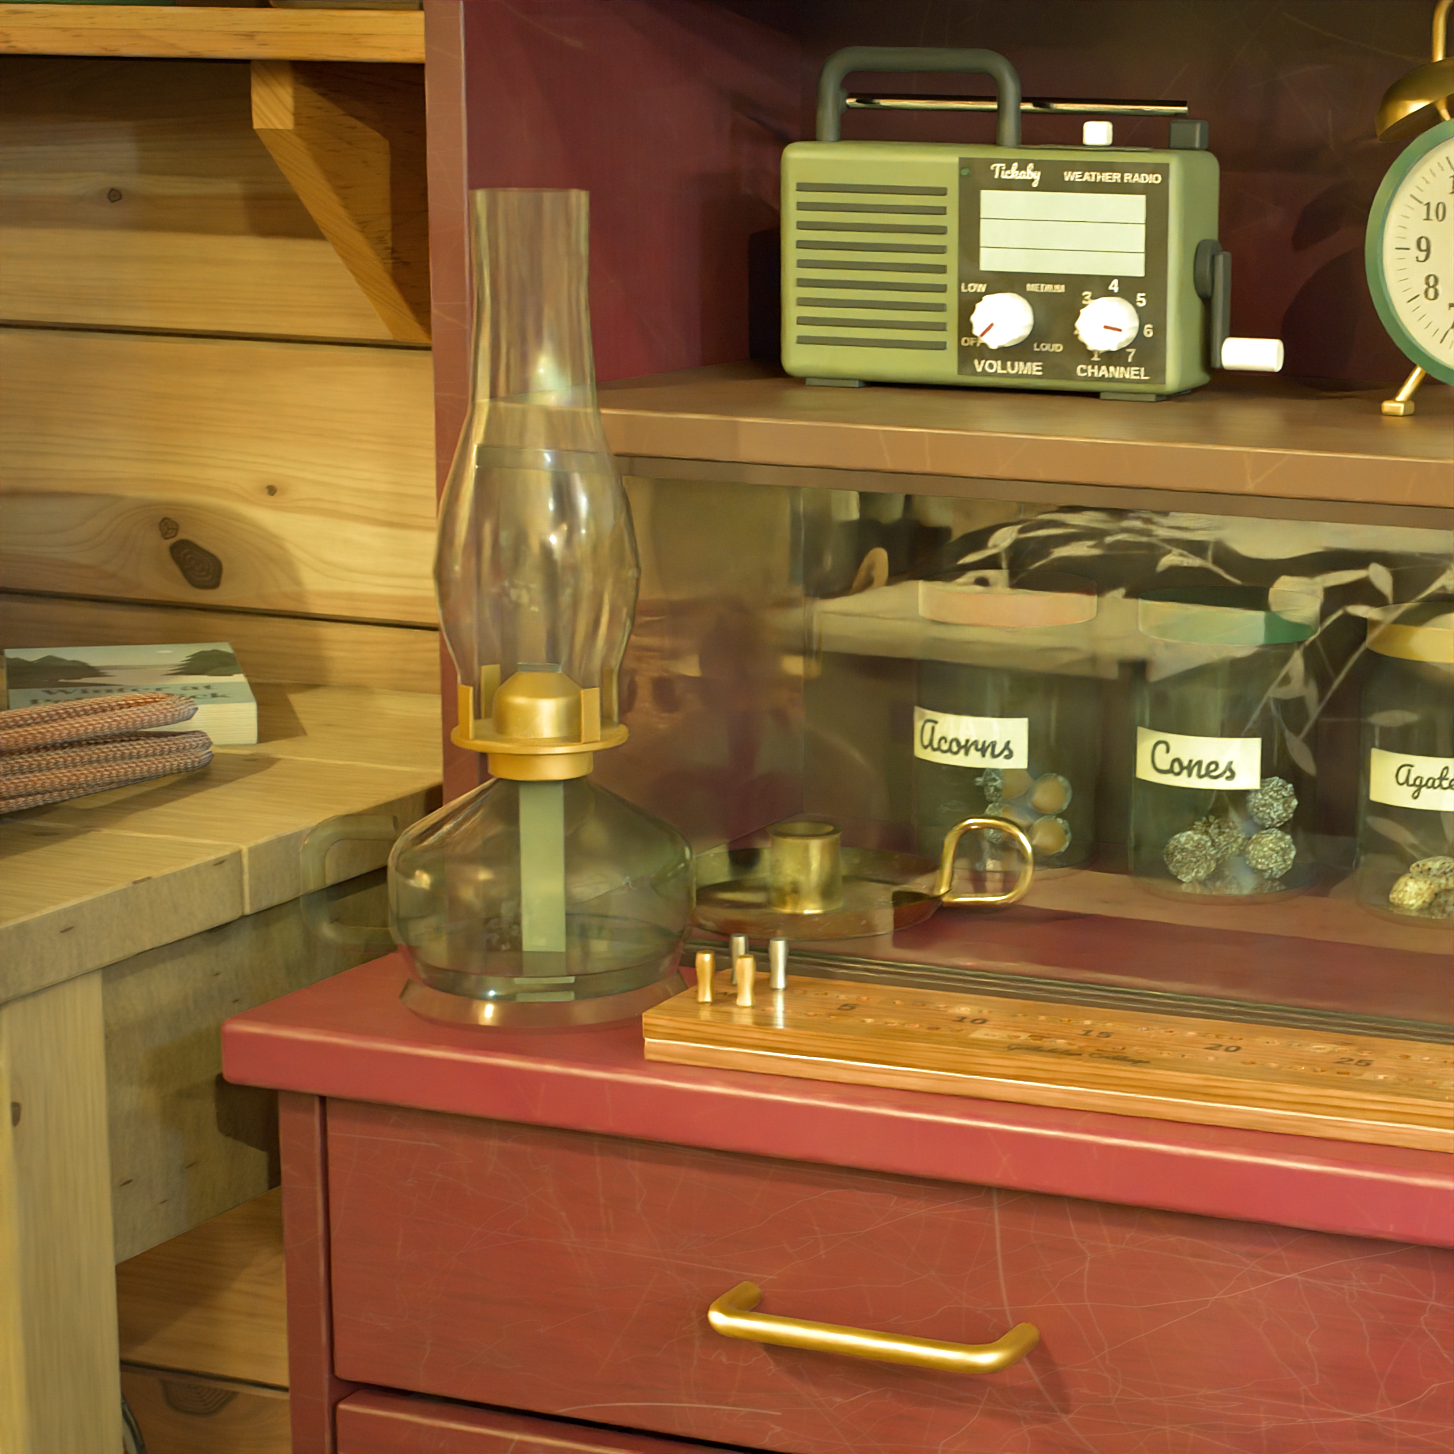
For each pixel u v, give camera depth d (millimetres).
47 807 1525
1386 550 1611
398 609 1809
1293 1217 1215
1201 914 1551
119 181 1818
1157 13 1601
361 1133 1367
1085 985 1407
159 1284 1944
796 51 1660
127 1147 1456
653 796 1597
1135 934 1513
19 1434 1381
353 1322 1385
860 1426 1315
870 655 1711
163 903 1414
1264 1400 1256
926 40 1641
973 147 1477
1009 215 1471
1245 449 1318
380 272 1697
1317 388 1554
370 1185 1370
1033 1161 1246
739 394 1474
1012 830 1511
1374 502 1305
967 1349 1257
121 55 1612
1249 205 1603
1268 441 1336
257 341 1816
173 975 1475
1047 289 1473
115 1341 1428
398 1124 1360
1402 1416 1238
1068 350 1476
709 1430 1338
